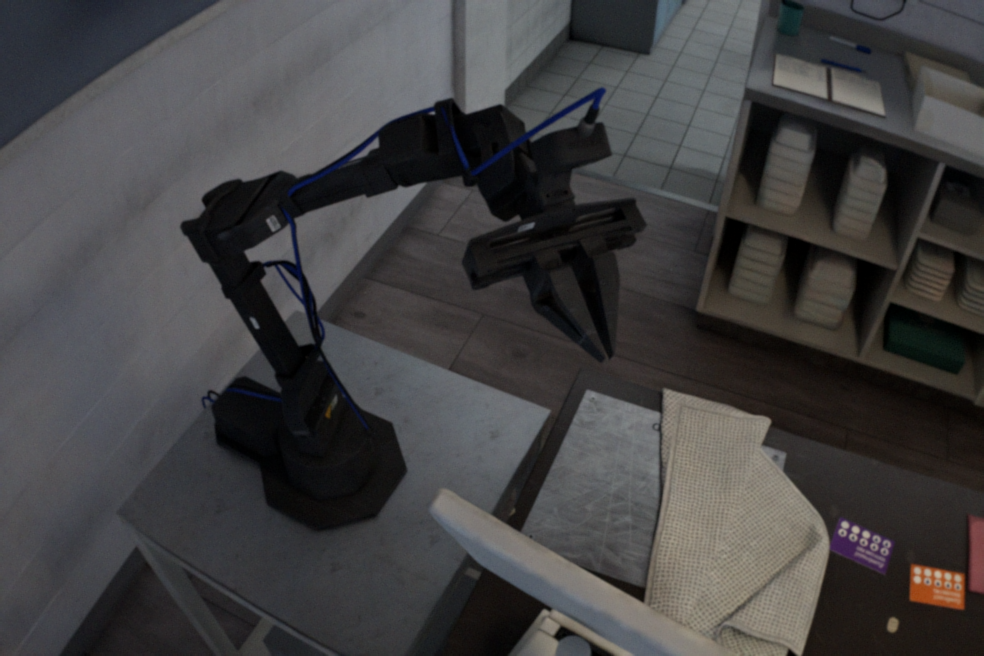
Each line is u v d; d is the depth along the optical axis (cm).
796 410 223.7
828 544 88.6
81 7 115.6
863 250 201.0
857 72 192.4
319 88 199.9
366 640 90.3
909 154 212.8
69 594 154.1
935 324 225.6
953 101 178.6
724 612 82.9
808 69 189.0
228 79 163.0
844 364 232.0
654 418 103.6
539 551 50.2
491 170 63.0
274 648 137.8
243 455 108.6
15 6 101.4
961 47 195.2
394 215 269.8
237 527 100.9
